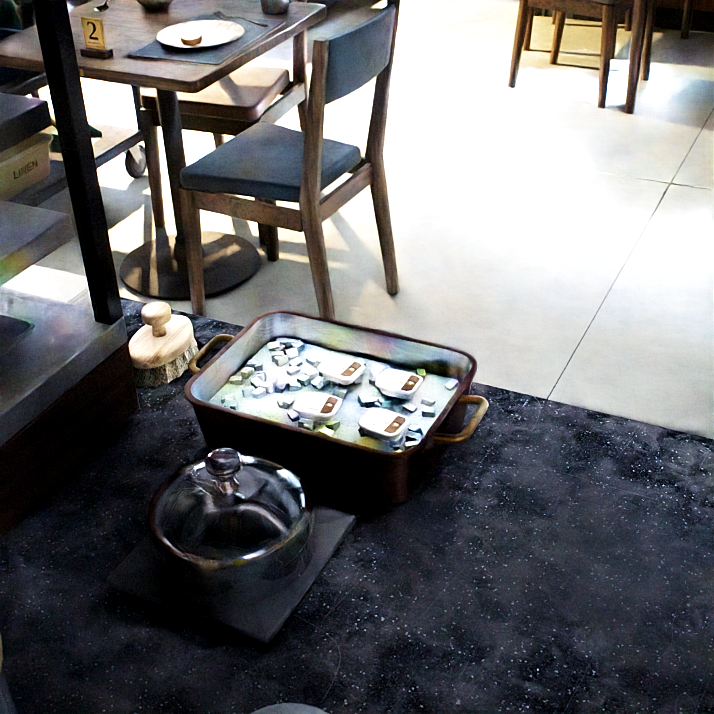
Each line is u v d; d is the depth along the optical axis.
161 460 1.123
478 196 3.716
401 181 3.844
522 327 2.998
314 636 0.915
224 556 0.906
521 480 1.075
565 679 0.868
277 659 0.896
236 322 3.077
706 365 2.810
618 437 1.127
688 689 0.855
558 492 1.058
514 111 4.374
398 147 4.105
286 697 0.863
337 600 0.949
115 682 0.882
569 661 0.883
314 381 1.151
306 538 0.953
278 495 0.947
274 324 1.225
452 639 0.907
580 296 3.127
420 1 5.772
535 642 0.901
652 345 2.898
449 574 0.970
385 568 0.980
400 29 5.365
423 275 3.266
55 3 0.925
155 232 3.576
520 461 1.100
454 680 0.871
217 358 1.145
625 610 0.927
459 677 0.873
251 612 0.925
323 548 0.987
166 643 0.915
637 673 0.870
